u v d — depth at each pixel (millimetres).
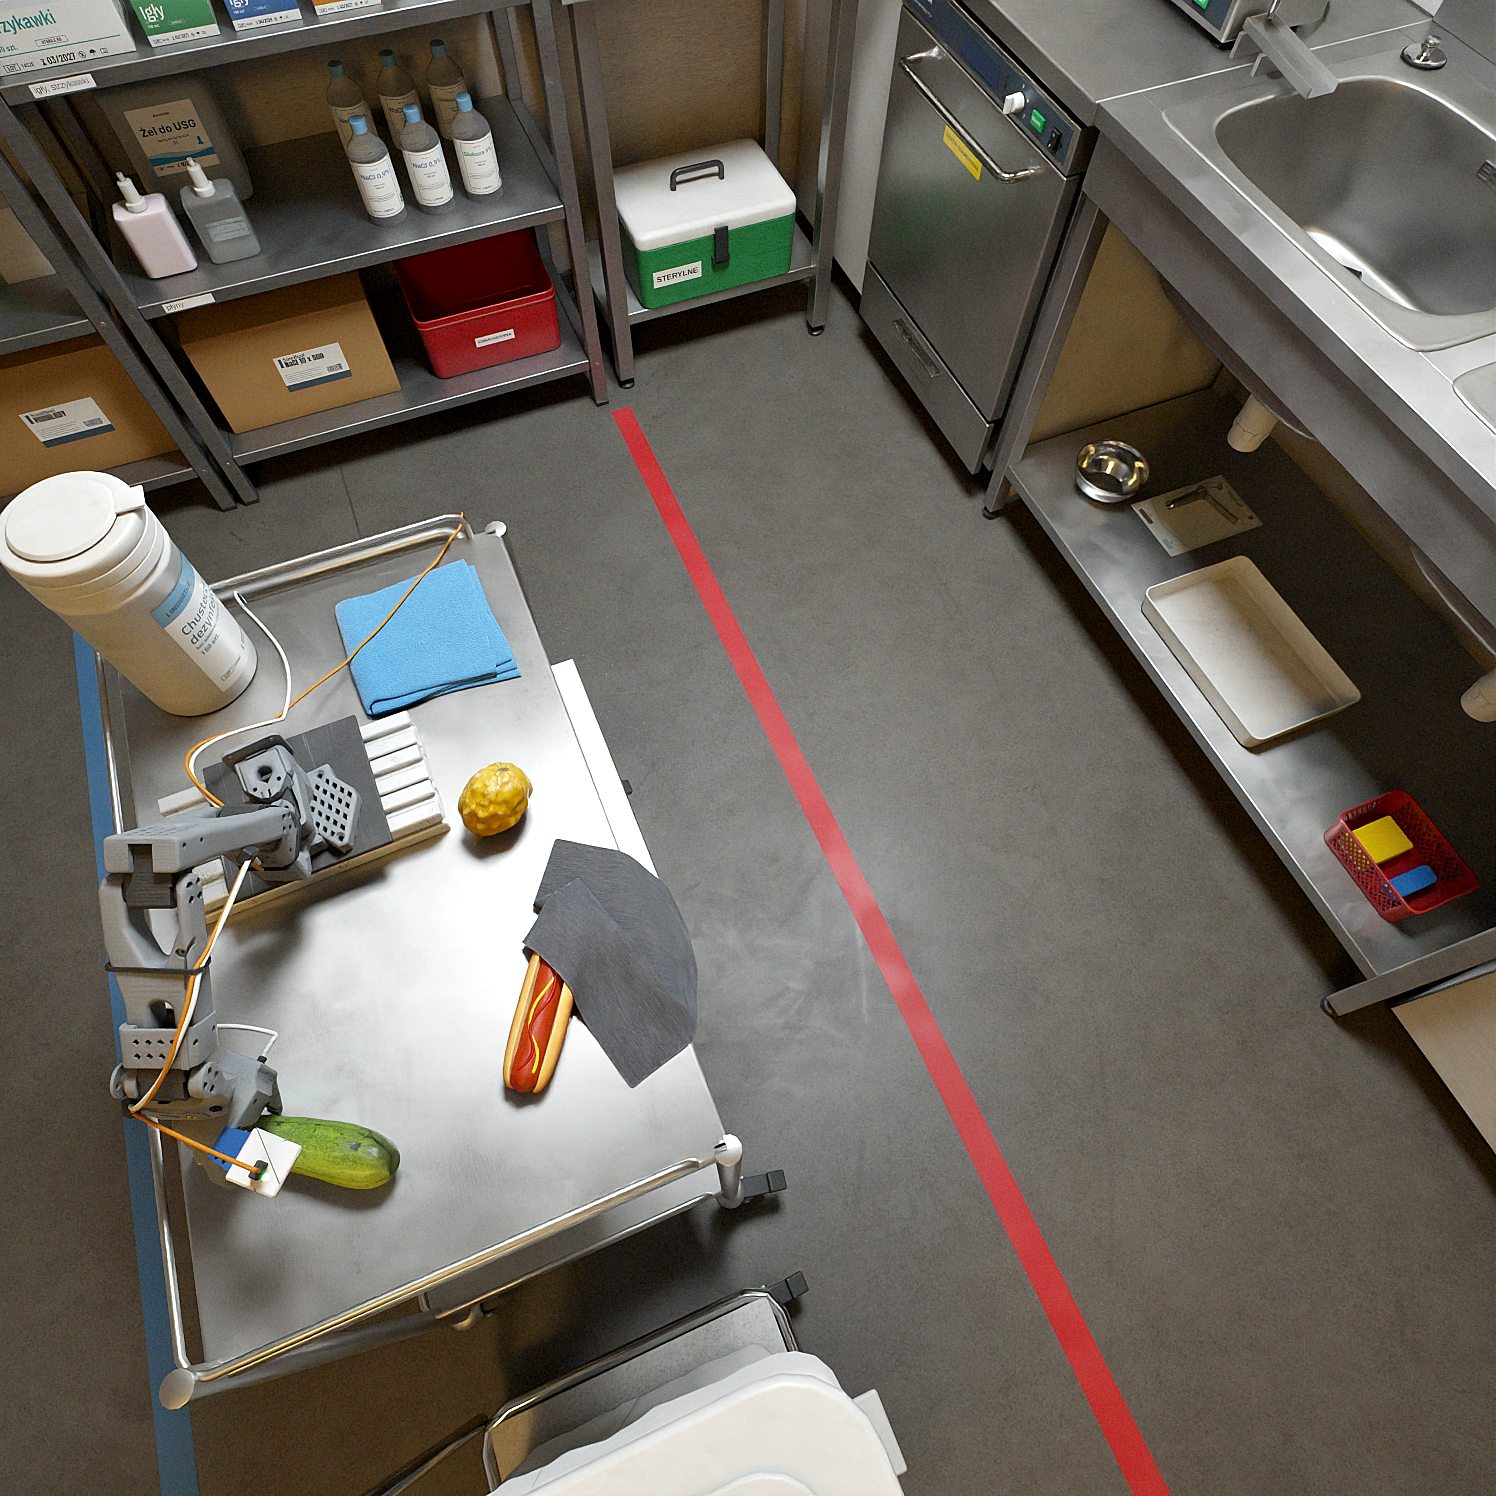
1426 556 1298
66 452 2013
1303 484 2029
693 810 1862
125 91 1691
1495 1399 1422
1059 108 1506
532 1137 795
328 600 1050
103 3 1414
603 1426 1186
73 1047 1646
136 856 623
